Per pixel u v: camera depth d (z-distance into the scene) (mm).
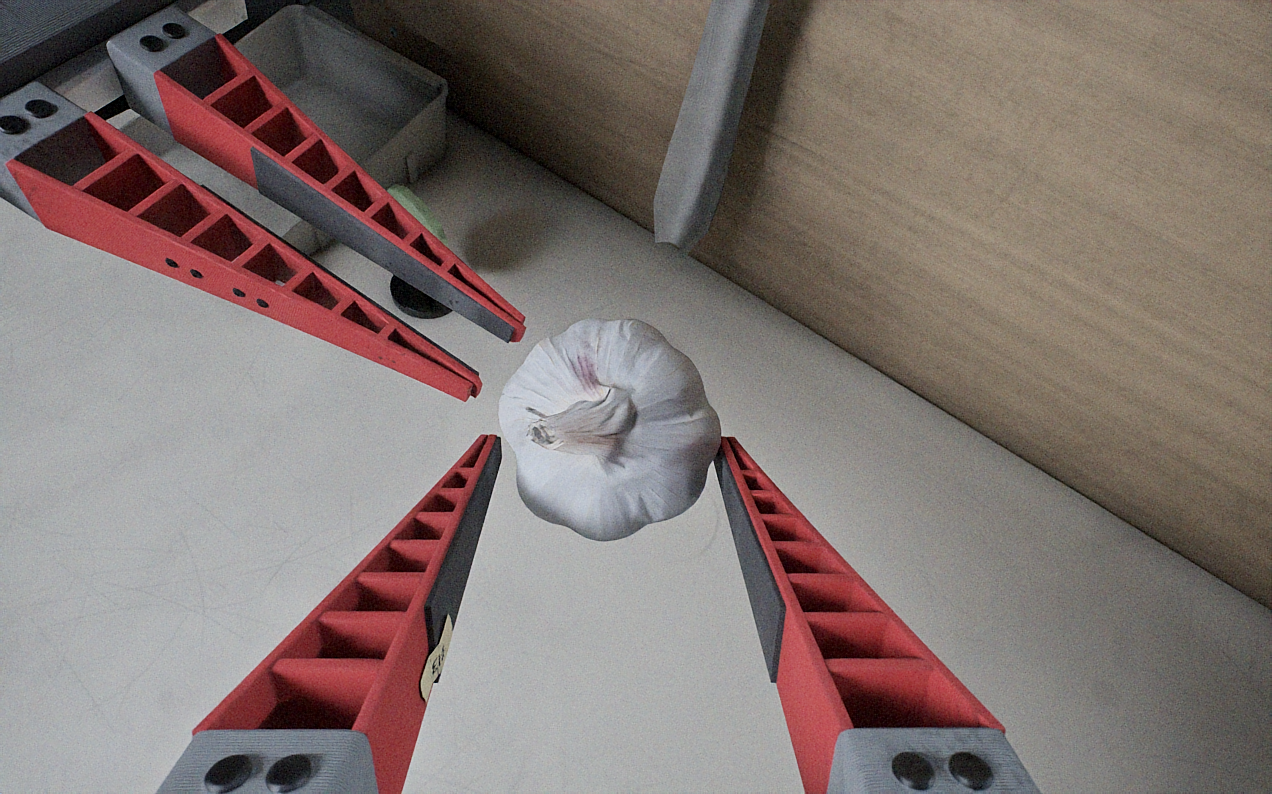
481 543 401
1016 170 360
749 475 149
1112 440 432
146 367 434
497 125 580
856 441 470
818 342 512
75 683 340
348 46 544
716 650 386
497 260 515
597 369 144
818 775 88
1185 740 392
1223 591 444
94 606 359
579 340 152
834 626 101
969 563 433
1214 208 320
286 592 374
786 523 130
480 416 445
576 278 515
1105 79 312
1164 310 363
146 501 390
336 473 413
